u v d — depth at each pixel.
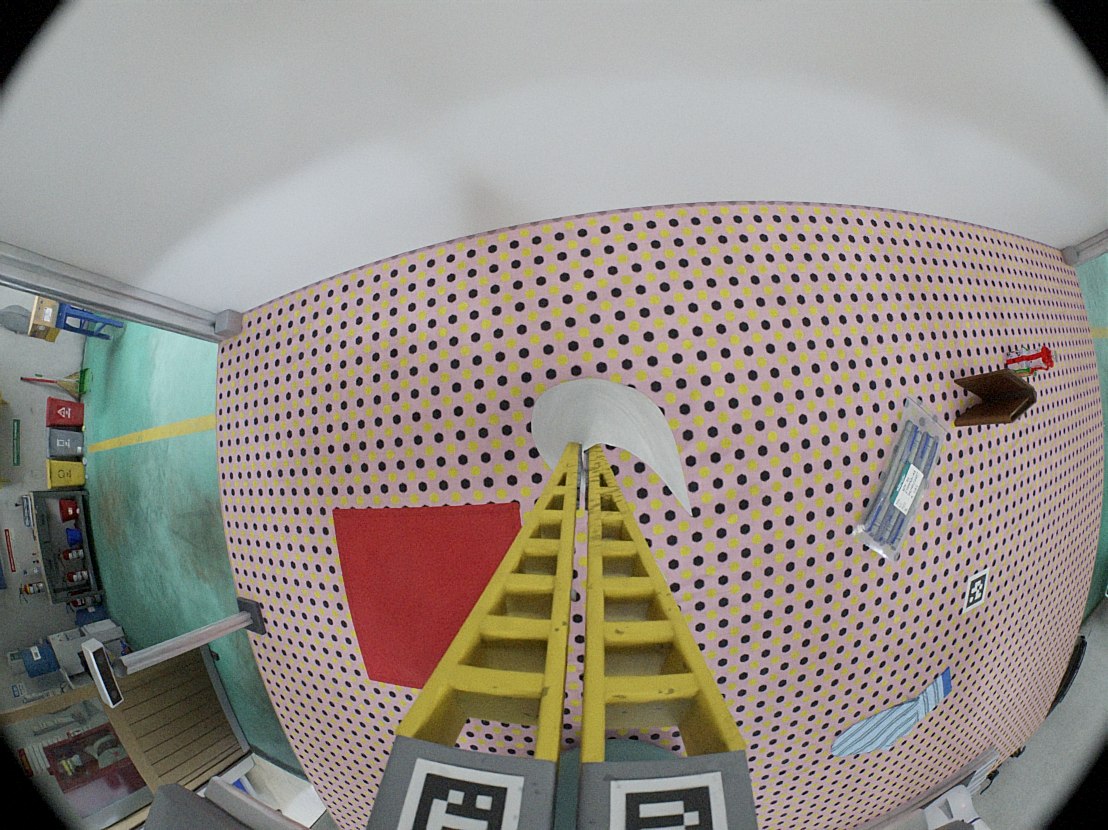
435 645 0.416
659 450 0.234
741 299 0.395
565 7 0.156
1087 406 0.248
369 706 0.426
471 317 0.439
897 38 0.114
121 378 1.739
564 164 0.333
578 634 0.394
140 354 1.682
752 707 0.353
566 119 0.270
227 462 0.492
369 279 0.467
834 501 0.362
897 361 0.358
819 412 0.372
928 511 0.335
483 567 0.415
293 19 0.114
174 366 1.565
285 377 0.479
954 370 0.339
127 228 0.208
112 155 0.119
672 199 0.403
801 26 0.143
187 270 0.336
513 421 0.422
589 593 0.072
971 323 0.335
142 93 0.092
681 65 0.206
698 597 0.378
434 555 0.424
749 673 0.359
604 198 0.398
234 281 0.407
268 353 0.489
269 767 1.313
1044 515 0.274
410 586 0.426
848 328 0.372
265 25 0.107
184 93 0.120
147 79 0.085
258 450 0.480
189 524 1.463
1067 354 0.273
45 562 1.084
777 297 0.388
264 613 0.464
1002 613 0.279
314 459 0.460
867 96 0.191
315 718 0.439
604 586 0.074
